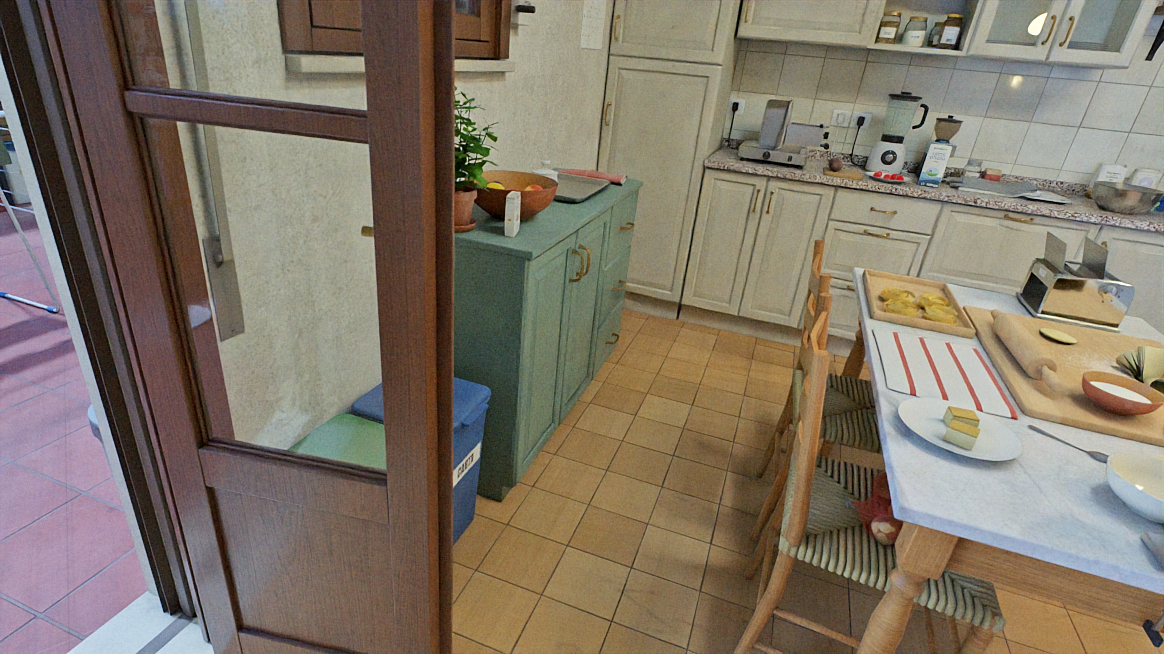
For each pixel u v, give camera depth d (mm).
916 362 1370
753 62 3265
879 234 2809
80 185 1034
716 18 2758
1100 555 854
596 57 2839
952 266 2790
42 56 944
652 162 3098
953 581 1203
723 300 3242
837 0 2754
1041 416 1188
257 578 1234
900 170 3006
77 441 2056
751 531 1937
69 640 1414
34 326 2747
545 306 1785
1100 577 914
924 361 1379
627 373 2820
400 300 887
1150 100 2760
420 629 1186
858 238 2889
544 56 2301
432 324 927
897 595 1052
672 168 3074
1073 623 1711
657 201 3166
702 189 3054
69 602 1504
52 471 1915
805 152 2990
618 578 1719
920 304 1677
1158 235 2480
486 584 1661
